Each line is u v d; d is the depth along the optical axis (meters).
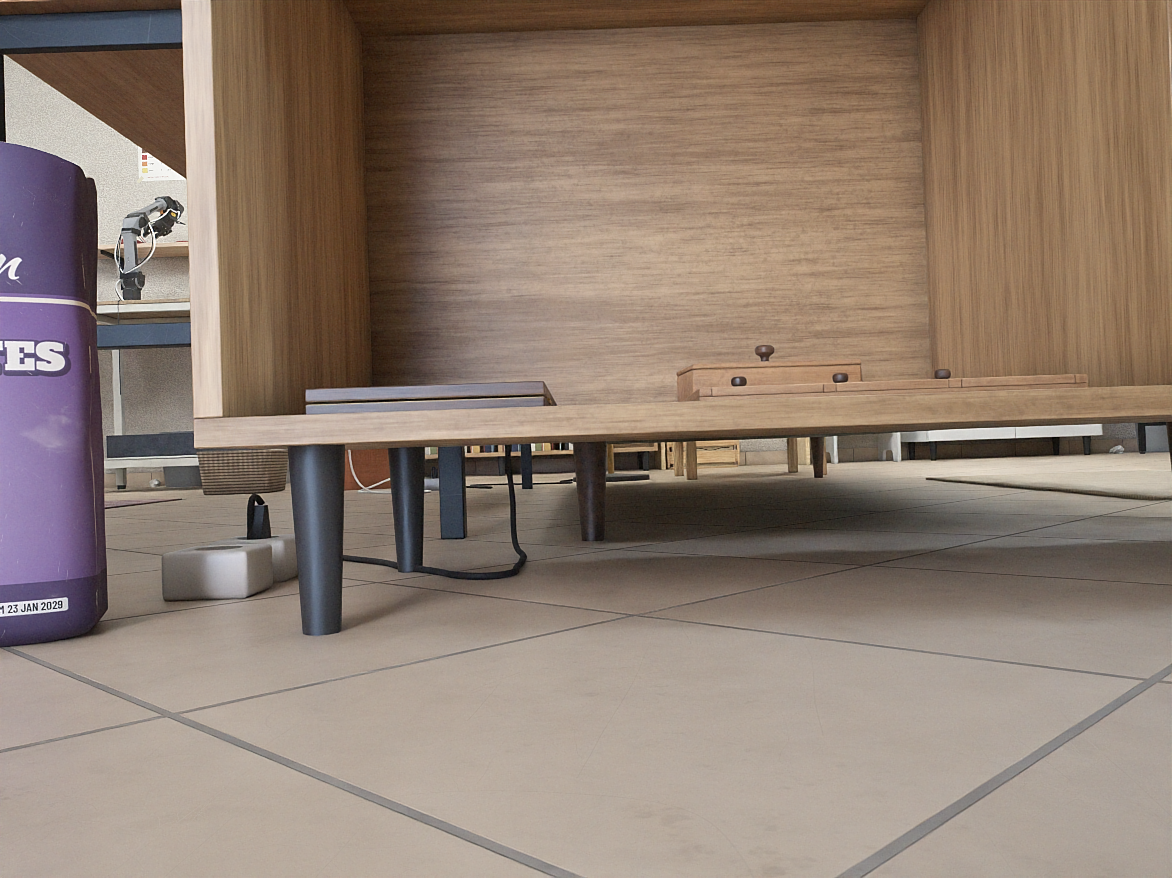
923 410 0.582
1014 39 0.788
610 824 0.288
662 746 0.362
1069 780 0.312
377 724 0.405
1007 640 0.529
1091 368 0.687
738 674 0.472
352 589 0.828
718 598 0.710
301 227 0.761
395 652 0.554
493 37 1.007
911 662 0.485
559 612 0.672
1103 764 0.326
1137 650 0.494
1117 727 0.366
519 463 5.452
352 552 1.157
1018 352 0.800
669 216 1.005
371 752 0.367
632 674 0.479
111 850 0.282
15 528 0.611
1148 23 0.605
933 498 1.820
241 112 0.632
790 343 1.003
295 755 0.366
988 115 0.842
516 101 1.006
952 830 0.275
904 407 0.582
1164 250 0.597
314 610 0.615
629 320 1.003
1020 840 0.267
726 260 1.004
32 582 0.614
